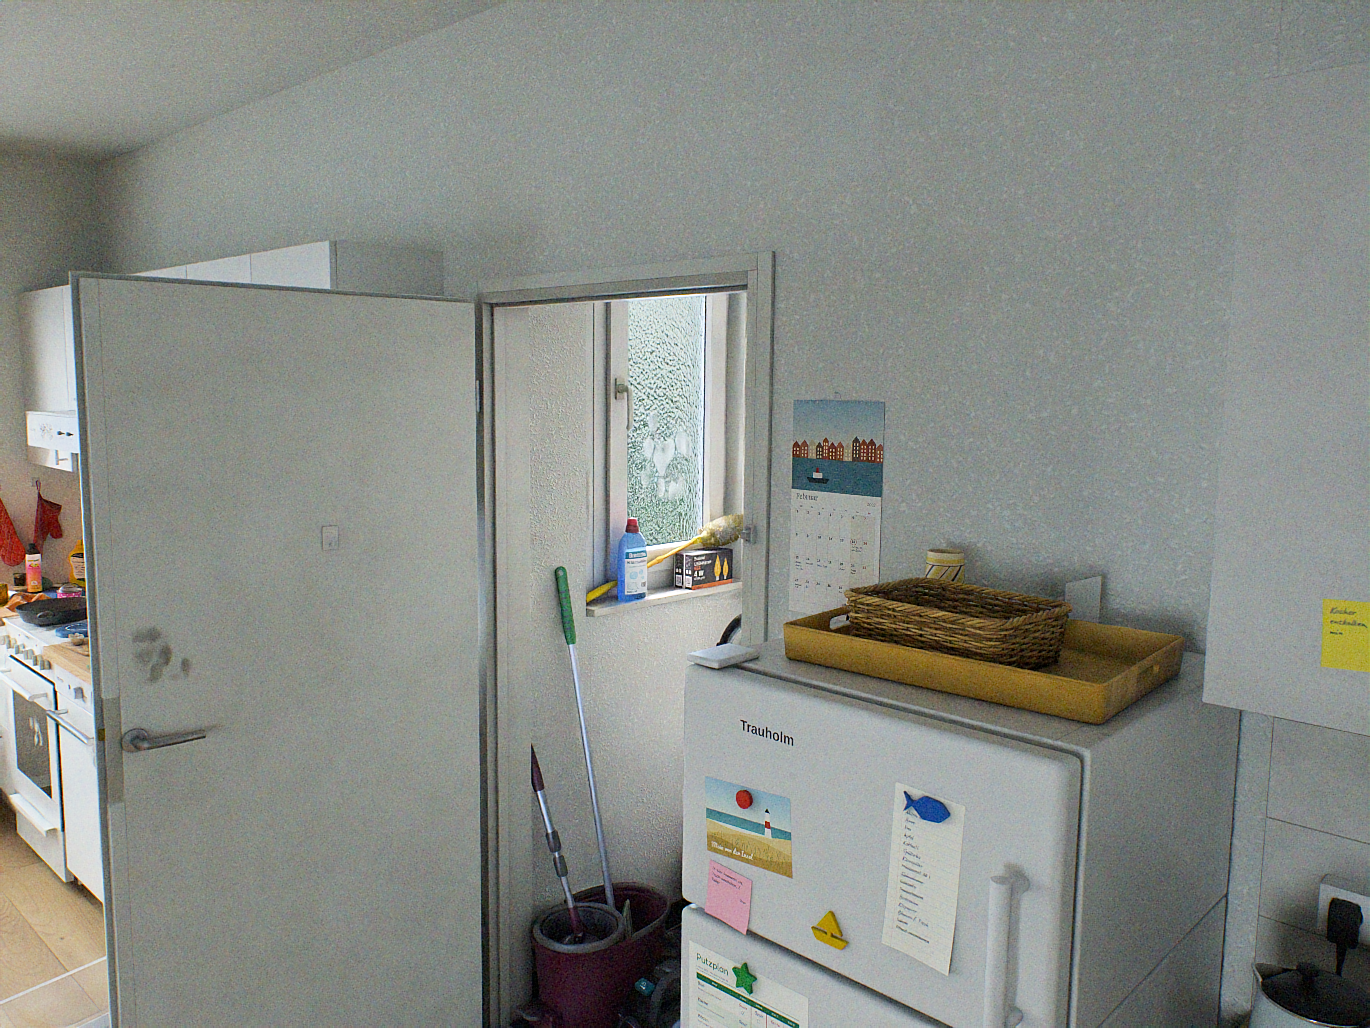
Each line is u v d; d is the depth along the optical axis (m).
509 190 2.647
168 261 4.173
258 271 2.910
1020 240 1.730
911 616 1.430
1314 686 1.184
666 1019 2.768
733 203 2.146
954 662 1.316
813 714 1.308
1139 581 1.638
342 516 2.523
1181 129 1.547
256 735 2.436
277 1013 2.533
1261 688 1.222
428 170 2.886
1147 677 1.338
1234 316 1.212
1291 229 1.165
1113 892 1.215
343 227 3.221
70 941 3.430
